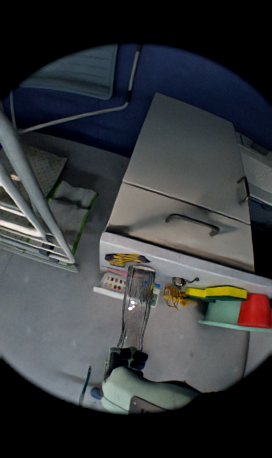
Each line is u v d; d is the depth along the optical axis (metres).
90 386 0.587
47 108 0.968
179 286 0.462
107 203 0.960
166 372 0.664
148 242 0.386
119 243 0.350
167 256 0.360
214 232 0.412
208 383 0.664
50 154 0.886
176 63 0.634
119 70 0.714
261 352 0.654
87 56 0.658
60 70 0.736
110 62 0.681
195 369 0.687
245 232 0.460
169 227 0.415
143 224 0.403
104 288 0.601
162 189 0.462
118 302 0.754
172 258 0.360
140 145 0.520
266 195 0.642
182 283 0.456
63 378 0.580
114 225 0.387
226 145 0.632
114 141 1.114
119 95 0.831
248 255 0.429
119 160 1.118
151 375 0.649
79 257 0.803
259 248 0.872
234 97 0.696
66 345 0.639
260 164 0.739
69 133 1.124
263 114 0.713
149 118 0.598
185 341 0.735
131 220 0.401
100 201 0.956
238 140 0.775
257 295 0.443
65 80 0.788
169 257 0.360
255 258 0.876
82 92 0.826
